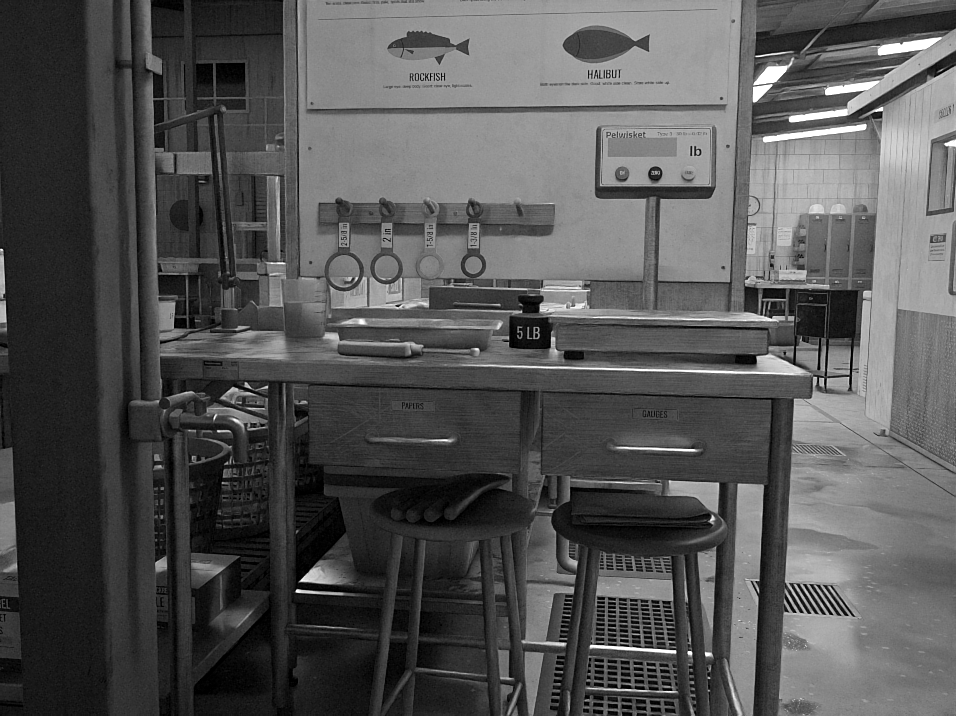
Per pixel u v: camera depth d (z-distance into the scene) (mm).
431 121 1810
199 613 1726
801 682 2190
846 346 11950
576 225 1792
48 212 1180
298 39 1829
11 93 1170
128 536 1278
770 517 1305
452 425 1354
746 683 2181
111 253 1214
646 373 1279
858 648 2392
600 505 1516
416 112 1812
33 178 1178
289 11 1818
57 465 1217
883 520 3624
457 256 1831
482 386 1313
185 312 13307
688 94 1733
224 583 1836
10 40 1162
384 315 1973
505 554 1648
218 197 1839
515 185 1800
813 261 11951
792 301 12180
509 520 1481
